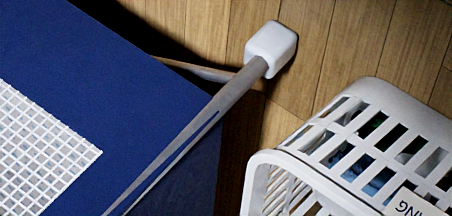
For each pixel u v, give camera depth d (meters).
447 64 1.264
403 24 1.270
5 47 1.402
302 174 1.245
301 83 1.474
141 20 1.641
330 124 1.303
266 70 1.389
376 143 1.290
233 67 1.557
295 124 1.544
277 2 1.399
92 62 1.387
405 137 1.294
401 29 1.278
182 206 1.425
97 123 1.334
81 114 1.342
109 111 1.344
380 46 1.321
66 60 1.389
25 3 1.443
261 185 1.359
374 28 1.308
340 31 1.353
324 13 1.351
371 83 1.348
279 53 1.389
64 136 1.565
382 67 1.343
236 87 1.362
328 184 1.236
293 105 1.518
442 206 1.236
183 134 1.322
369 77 1.361
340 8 1.326
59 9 1.437
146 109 1.346
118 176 1.291
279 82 1.506
